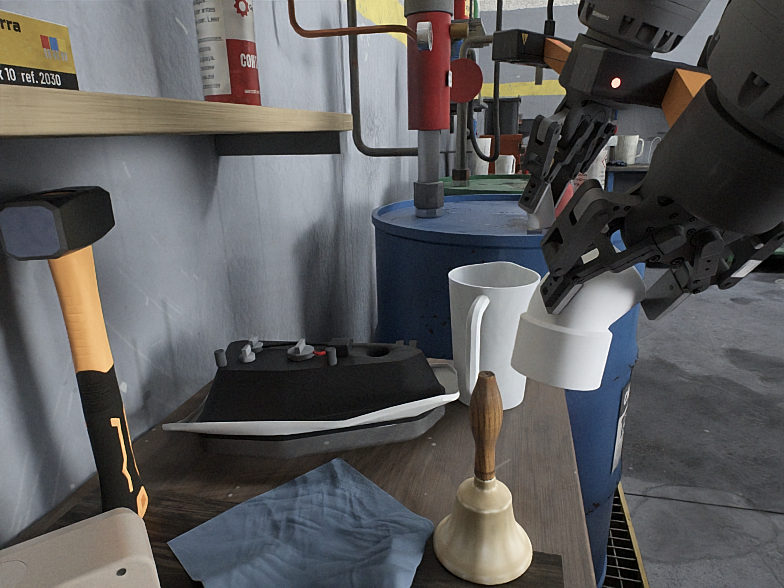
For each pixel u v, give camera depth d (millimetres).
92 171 522
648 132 4648
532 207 547
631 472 1852
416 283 957
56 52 337
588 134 501
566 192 960
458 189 1527
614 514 1455
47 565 314
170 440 596
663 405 2292
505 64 4763
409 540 424
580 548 429
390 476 525
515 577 397
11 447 451
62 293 386
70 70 350
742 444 1997
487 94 4878
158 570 414
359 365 567
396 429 608
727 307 3501
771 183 237
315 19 1053
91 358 406
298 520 459
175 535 451
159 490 509
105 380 417
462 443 578
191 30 664
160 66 611
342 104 1238
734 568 1437
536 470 529
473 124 2213
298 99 994
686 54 4399
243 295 830
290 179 978
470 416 394
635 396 2375
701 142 249
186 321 687
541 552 423
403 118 1884
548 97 4760
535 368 376
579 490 498
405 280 979
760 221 255
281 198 945
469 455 556
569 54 486
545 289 358
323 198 1150
